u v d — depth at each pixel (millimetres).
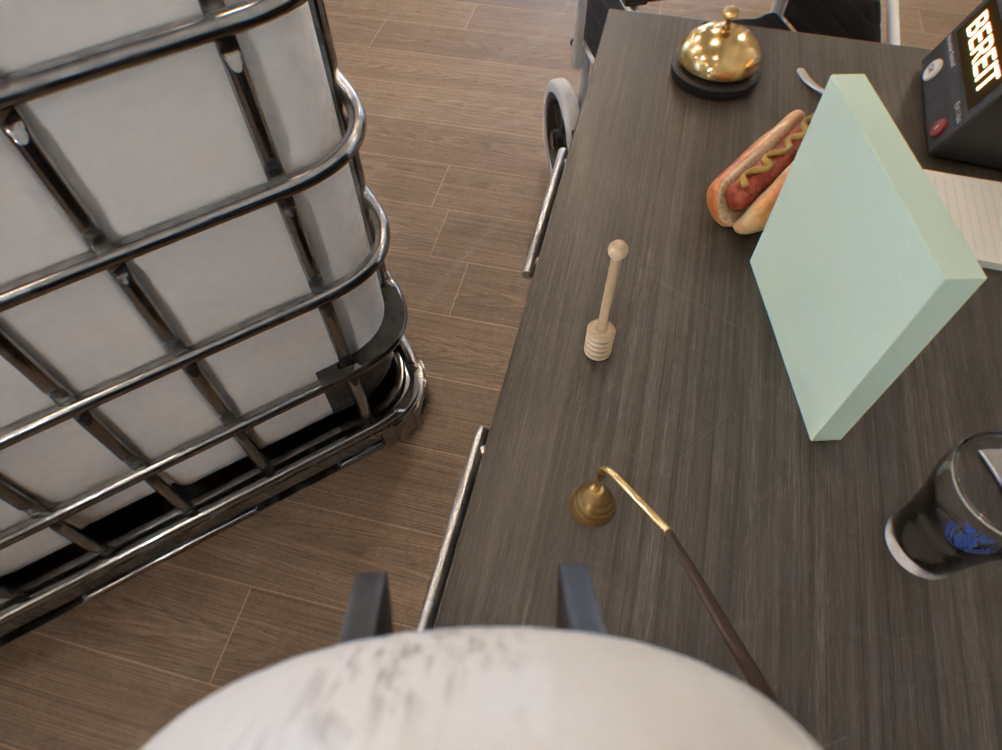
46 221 709
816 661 364
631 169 590
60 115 640
